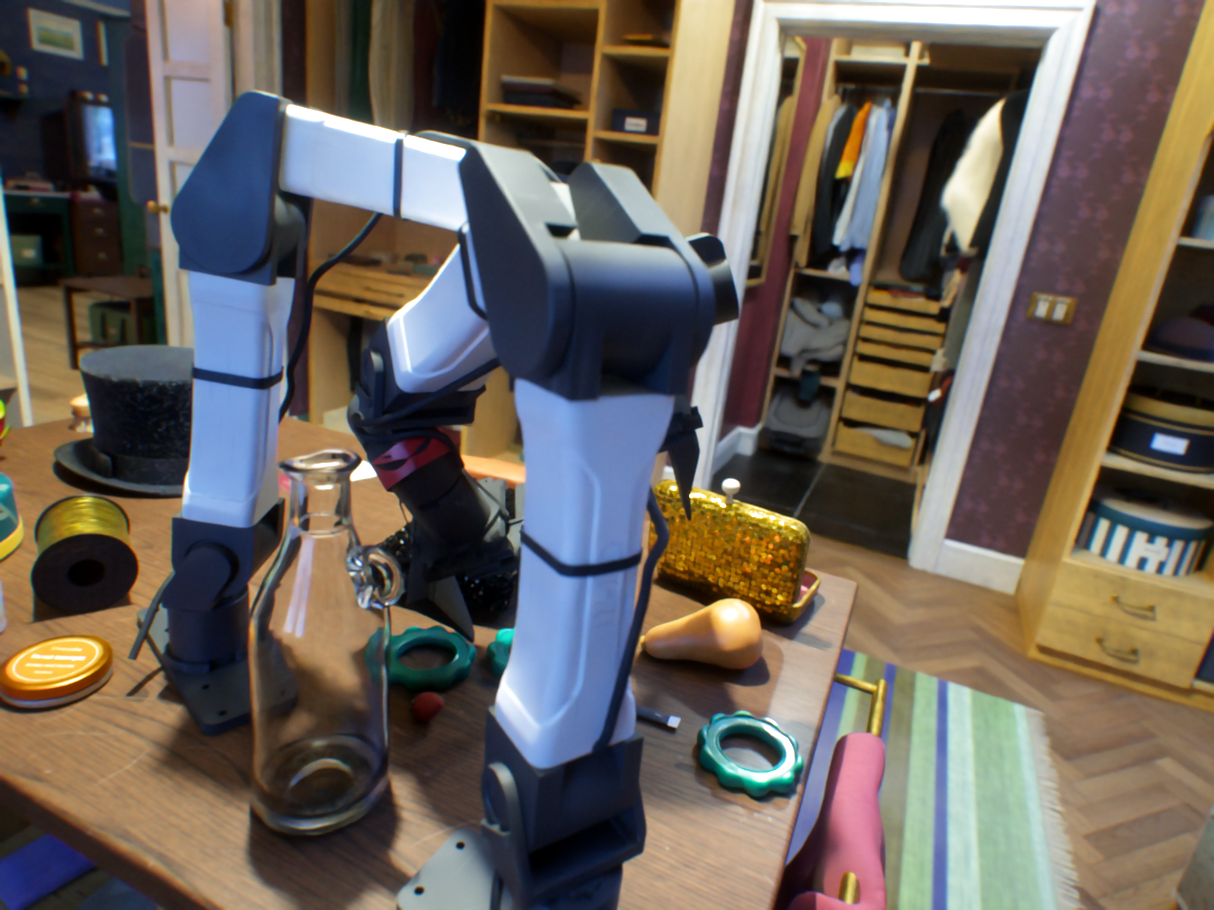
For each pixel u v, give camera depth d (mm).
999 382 2885
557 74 3258
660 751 613
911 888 1592
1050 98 2588
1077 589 2418
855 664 2390
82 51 6511
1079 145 2605
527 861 383
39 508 871
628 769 406
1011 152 2859
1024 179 2675
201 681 609
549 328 301
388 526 939
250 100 476
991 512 3010
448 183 519
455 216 526
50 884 746
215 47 2968
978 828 1781
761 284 3885
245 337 542
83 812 490
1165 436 2278
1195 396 2465
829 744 2003
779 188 3764
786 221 3991
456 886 461
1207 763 2138
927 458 3594
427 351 474
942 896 1582
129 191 4565
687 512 634
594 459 336
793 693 712
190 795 514
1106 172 2593
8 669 580
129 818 490
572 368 312
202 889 450
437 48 2955
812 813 1760
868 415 4247
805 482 4037
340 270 3291
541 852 412
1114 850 1775
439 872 469
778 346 4372
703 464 3454
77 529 687
